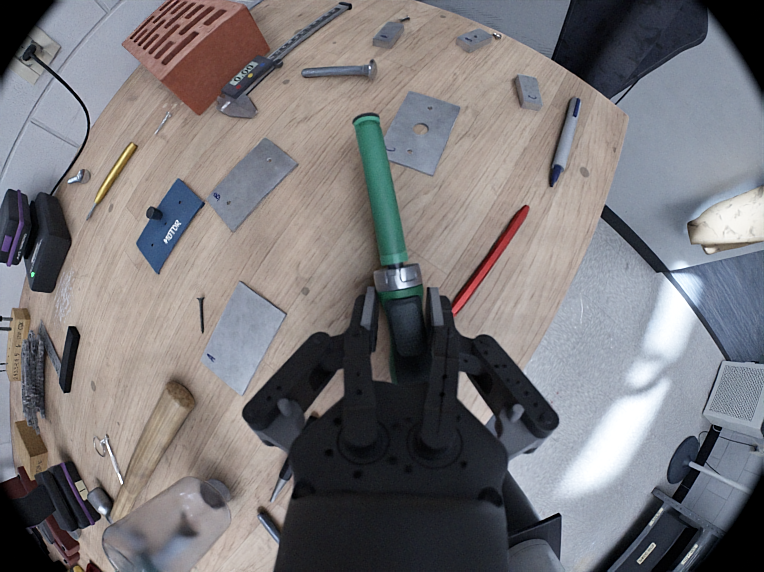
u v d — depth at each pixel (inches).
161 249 8.67
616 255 41.13
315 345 5.25
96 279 9.08
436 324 5.64
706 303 37.52
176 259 8.73
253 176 8.69
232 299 8.25
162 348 8.40
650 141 22.47
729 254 21.20
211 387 8.11
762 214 10.36
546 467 37.96
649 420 36.53
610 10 12.43
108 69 9.26
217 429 7.93
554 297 7.64
